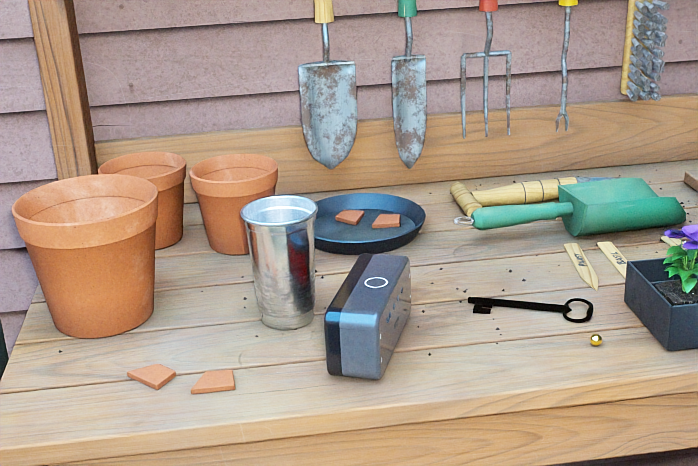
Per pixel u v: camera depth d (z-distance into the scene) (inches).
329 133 53.25
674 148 57.52
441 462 37.12
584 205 46.33
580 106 55.77
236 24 54.07
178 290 44.70
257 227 38.71
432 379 36.63
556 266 45.26
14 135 54.61
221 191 46.14
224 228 47.30
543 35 56.31
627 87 54.62
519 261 45.94
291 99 56.01
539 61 56.65
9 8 51.88
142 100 54.44
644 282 39.01
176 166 50.18
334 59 55.19
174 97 54.62
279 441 35.82
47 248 38.68
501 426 36.85
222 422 34.62
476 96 57.29
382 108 56.78
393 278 38.08
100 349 39.91
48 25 48.38
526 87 57.52
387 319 36.61
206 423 34.60
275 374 37.47
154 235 41.24
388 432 36.29
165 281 45.65
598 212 46.58
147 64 54.00
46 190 42.21
